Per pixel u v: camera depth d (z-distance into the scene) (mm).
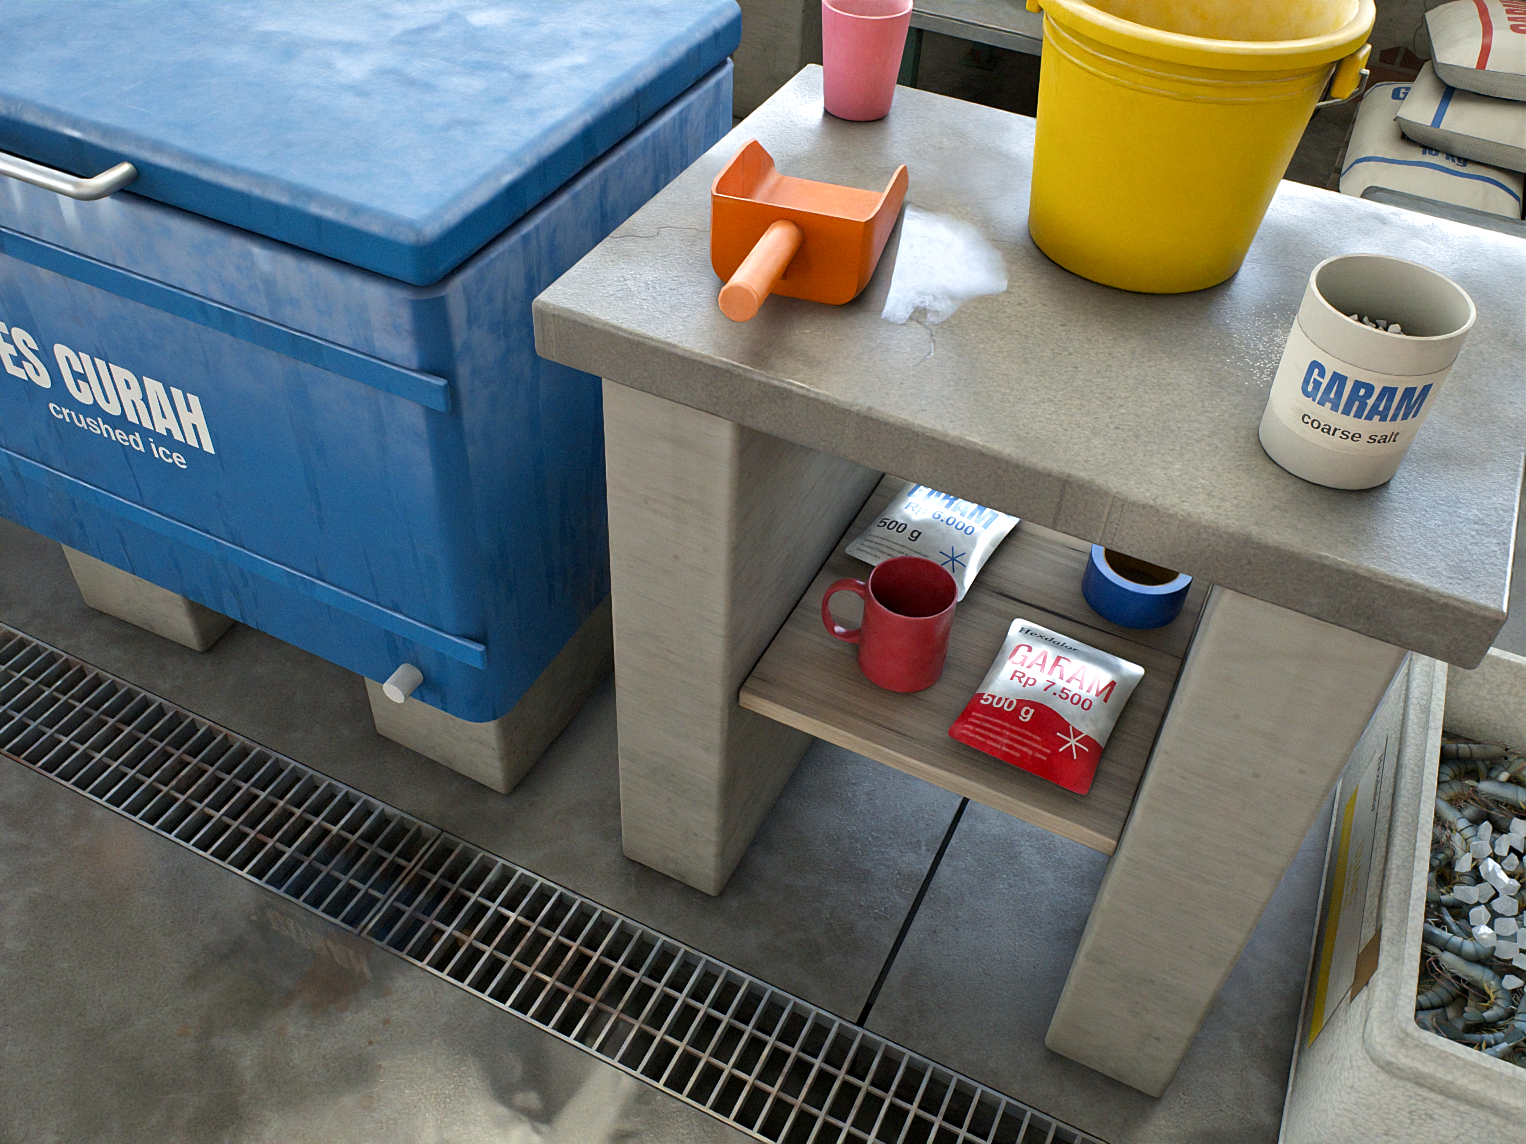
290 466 1204
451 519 1154
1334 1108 1146
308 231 1003
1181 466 852
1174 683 1258
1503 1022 1184
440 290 1009
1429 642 799
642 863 1460
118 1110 1248
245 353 1131
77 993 1329
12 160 1040
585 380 1258
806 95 1221
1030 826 1525
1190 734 984
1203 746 986
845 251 939
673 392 950
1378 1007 1092
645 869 1462
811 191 1085
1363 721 908
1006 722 1179
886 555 1339
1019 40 2231
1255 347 954
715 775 1293
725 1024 1336
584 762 1563
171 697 1607
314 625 1359
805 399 900
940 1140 1359
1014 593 1335
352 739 1573
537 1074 1290
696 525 1086
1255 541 810
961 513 1369
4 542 1786
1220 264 990
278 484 1230
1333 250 1059
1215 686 946
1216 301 997
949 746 1191
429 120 1079
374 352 1055
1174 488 836
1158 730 1217
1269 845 1018
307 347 1082
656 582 1153
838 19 1124
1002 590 1337
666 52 1202
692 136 1289
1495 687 1394
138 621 1671
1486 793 1355
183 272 1101
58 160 1084
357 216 977
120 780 1636
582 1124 1257
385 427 1107
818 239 938
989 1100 1306
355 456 1150
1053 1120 1279
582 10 1254
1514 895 1284
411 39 1191
